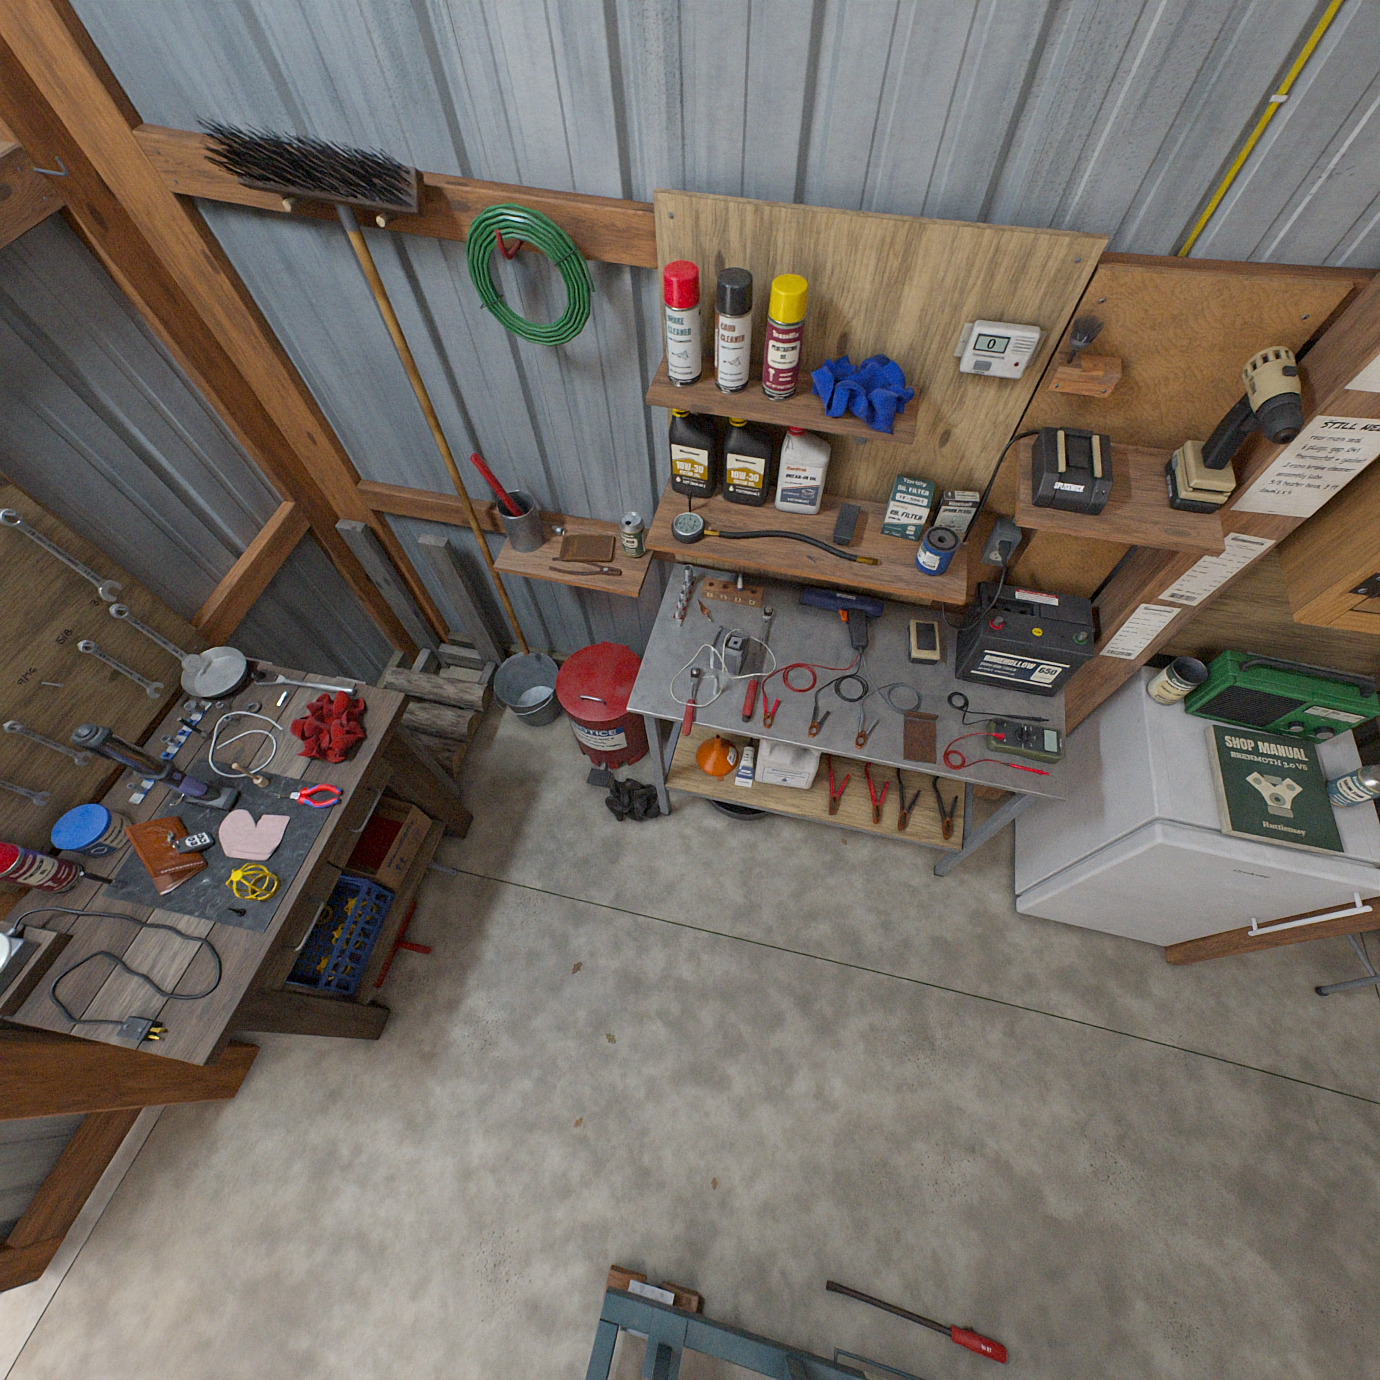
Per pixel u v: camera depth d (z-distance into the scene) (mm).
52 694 1397
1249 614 1580
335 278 1432
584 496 1823
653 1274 1791
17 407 1301
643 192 1161
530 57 1035
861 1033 2069
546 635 2525
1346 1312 1776
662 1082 2005
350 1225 1848
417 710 2397
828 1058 2036
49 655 1378
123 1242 1845
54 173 1234
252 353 1614
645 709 1668
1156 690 1668
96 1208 1881
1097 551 1514
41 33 1153
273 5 1068
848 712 1663
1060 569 1585
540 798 2456
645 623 2297
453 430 1723
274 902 1423
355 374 1640
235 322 1548
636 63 1012
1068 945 2197
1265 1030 2080
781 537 1484
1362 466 1104
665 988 2135
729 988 2134
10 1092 1381
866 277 1130
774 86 993
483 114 1111
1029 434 1286
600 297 1326
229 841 1483
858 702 1677
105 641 1474
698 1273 1792
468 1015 2097
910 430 1212
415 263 1357
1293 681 1524
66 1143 1810
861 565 1444
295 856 1472
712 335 1281
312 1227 1848
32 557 1318
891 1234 1831
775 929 2224
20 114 1212
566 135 1108
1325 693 1509
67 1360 1739
